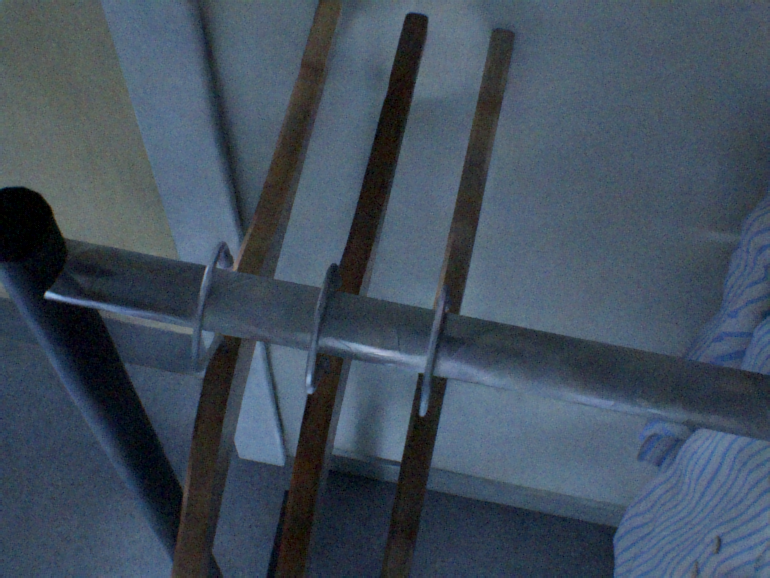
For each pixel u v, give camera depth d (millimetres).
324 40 883
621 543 1415
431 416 749
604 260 1382
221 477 781
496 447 2000
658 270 1379
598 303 1478
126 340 2168
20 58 1428
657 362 671
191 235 1472
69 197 1720
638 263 1374
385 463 2156
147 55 1153
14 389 2272
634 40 1037
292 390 1942
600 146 1185
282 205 818
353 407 1959
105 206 1724
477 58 1099
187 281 677
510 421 1884
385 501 2232
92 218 1766
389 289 1552
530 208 1312
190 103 1213
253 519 2222
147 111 1241
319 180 1343
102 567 2200
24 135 1588
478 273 1468
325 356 733
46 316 707
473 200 829
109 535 2213
